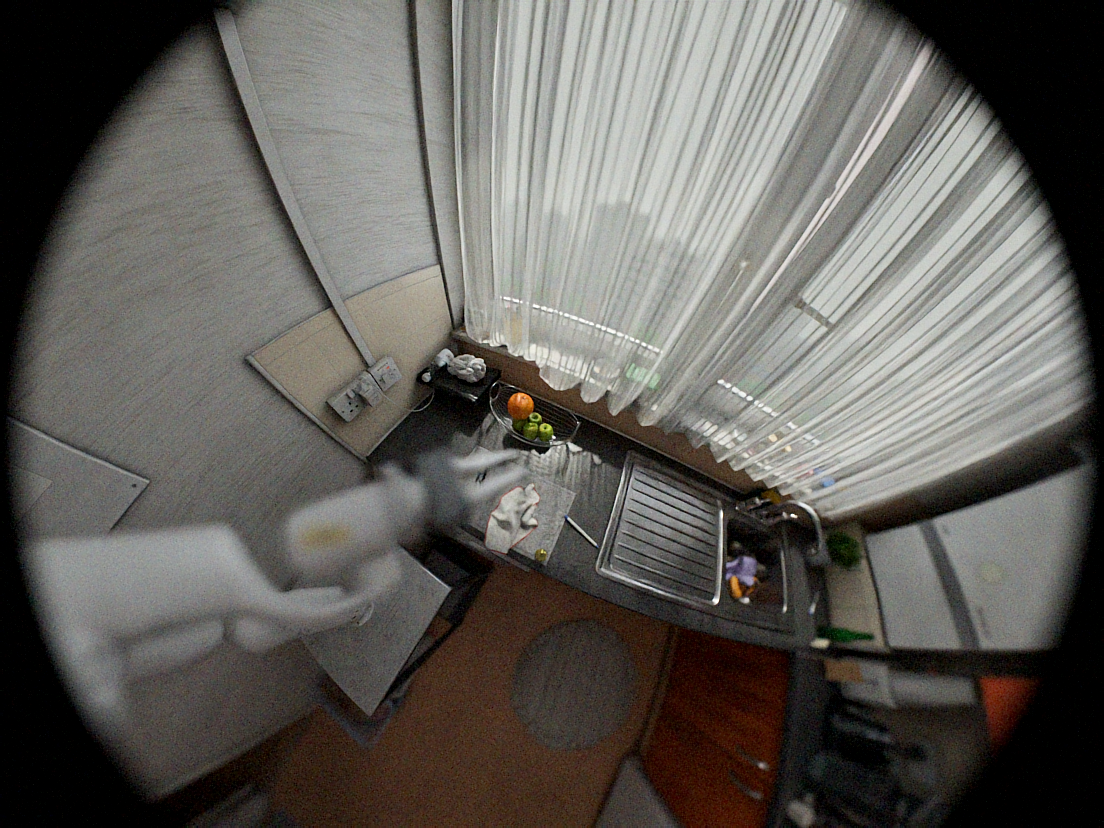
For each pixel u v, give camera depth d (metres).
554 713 0.732
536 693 0.793
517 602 1.094
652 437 0.742
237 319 0.170
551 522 0.573
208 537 0.062
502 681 0.816
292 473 0.365
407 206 0.346
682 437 0.673
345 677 0.252
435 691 0.719
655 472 0.730
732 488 0.723
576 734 0.664
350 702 0.455
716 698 0.496
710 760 0.319
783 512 0.564
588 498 0.634
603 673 0.884
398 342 0.551
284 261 0.199
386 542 0.156
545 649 0.948
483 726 0.649
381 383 0.527
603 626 1.051
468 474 0.248
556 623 1.047
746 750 0.265
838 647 0.329
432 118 0.224
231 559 0.070
